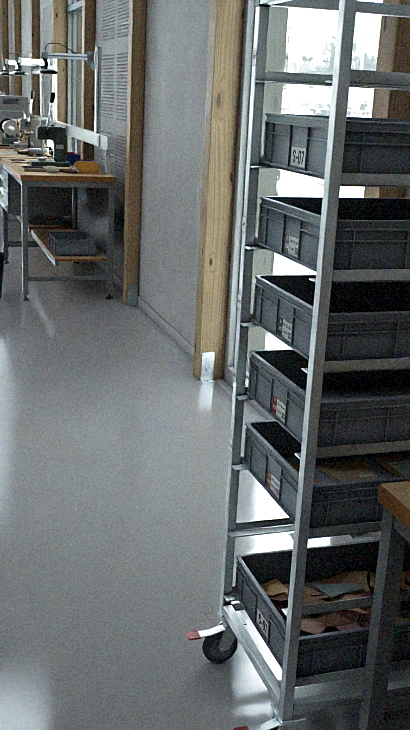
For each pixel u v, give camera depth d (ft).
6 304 20.880
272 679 6.997
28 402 14.496
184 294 17.707
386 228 5.905
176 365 16.852
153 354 17.484
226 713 7.433
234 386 7.427
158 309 19.687
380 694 6.449
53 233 22.808
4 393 14.863
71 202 24.254
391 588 6.194
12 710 7.343
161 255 19.251
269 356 7.341
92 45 25.072
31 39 35.645
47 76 34.055
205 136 15.016
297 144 6.265
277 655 7.052
